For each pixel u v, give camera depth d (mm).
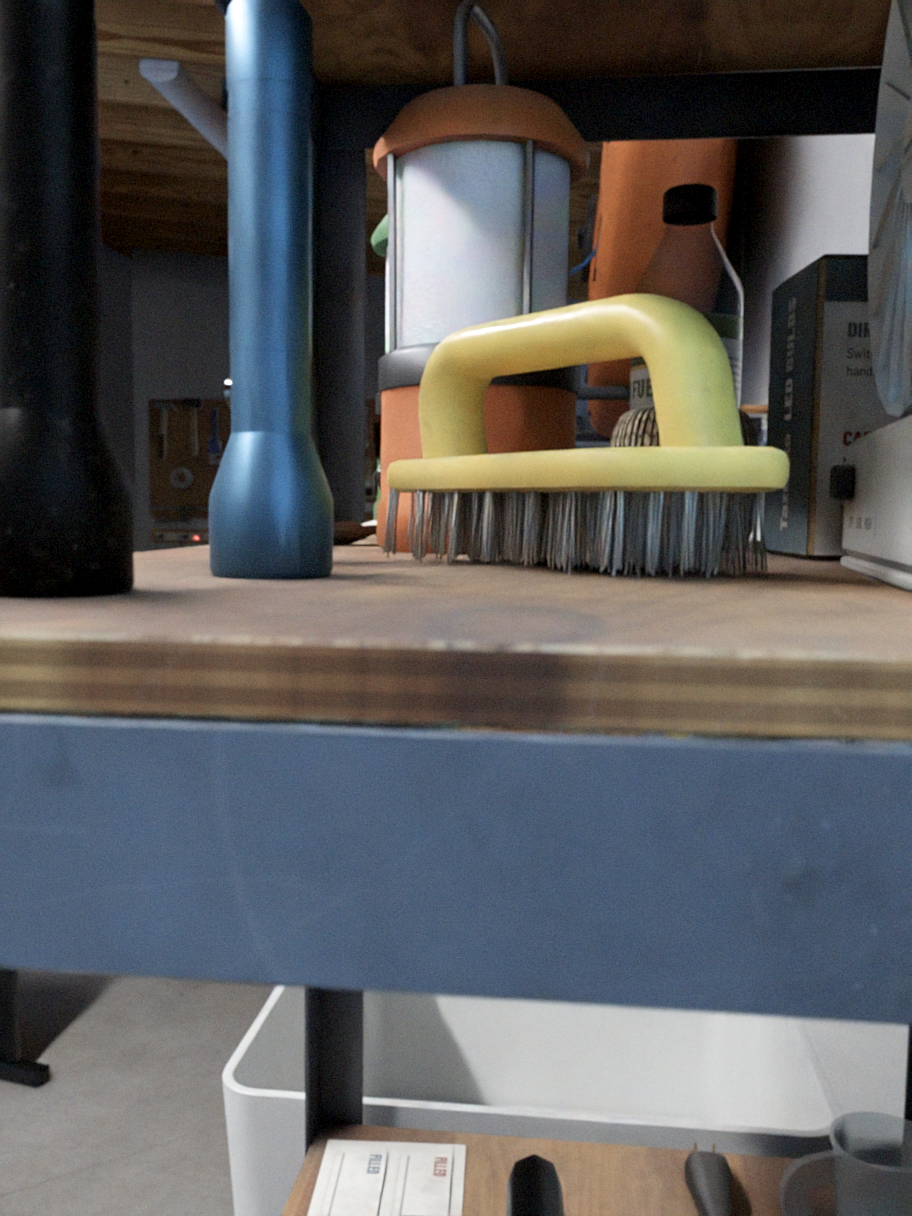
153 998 2869
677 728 157
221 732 165
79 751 168
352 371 752
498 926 162
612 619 196
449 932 163
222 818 166
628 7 615
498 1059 1376
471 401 399
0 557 224
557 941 162
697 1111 1348
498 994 163
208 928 168
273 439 292
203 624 181
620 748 158
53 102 223
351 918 165
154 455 6492
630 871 159
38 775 169
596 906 160
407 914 164
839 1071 883
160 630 171
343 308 749
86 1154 2179
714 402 303
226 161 4282
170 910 168
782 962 158
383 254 649
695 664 156
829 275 420
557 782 159
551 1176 421
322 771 163
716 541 320
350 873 164
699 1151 771
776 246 1812
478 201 448
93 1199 2038
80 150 227
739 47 666
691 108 707
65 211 226
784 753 155
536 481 325
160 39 3056
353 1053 798
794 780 155
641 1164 755
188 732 165
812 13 620
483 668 160
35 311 225
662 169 1556
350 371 753
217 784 166
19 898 171
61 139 224
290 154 289
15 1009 2447
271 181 287
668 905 159
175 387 6466
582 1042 1363
